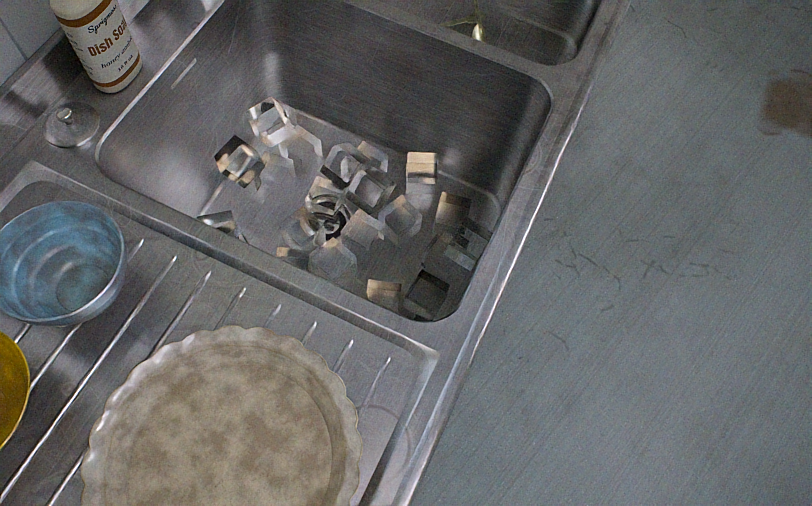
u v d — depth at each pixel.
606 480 1.516
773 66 2.149
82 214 0.672
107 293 0.623
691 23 2.215
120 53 0.782
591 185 1.889
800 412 1.620
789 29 2.233
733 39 2.194
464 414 1.565
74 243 0.694
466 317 0.710
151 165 0.895
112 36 0.758
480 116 0.982
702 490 1.520
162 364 0.630
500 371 1.619
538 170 0.804
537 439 1.549
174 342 0.637
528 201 0.782
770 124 2.036
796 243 1.844
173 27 0.871
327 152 1.137
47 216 0.666
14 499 0.606
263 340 0.646
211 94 0.963
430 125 1.049
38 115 0.789
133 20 0.871
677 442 1.567
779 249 1.831
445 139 1.061
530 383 1.610
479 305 0.717
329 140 1.149
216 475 0.619
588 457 1.538
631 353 1.662
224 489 0.614
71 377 0.660
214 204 1.076
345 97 1.087
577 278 1.749
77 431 0.637
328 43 0.999
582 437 1.558
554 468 1.521
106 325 0.686
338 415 0.623
